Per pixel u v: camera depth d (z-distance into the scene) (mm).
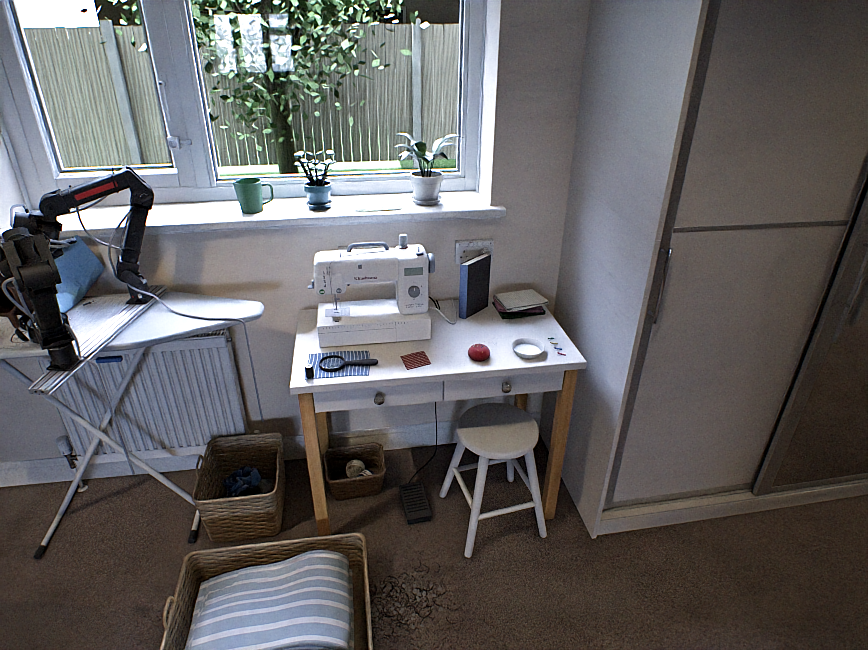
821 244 1664
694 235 1576
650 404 1866
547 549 2033
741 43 1336
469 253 2091
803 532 2093
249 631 1551
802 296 1749
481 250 2093
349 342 1859
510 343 1888
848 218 1634
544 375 1815
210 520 1975
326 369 1718
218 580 1783
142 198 1670
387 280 1819
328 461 2392
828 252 1683
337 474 2362
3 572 1911
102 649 1679
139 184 1649
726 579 1915
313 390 1672
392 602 1839
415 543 2055
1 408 2122
